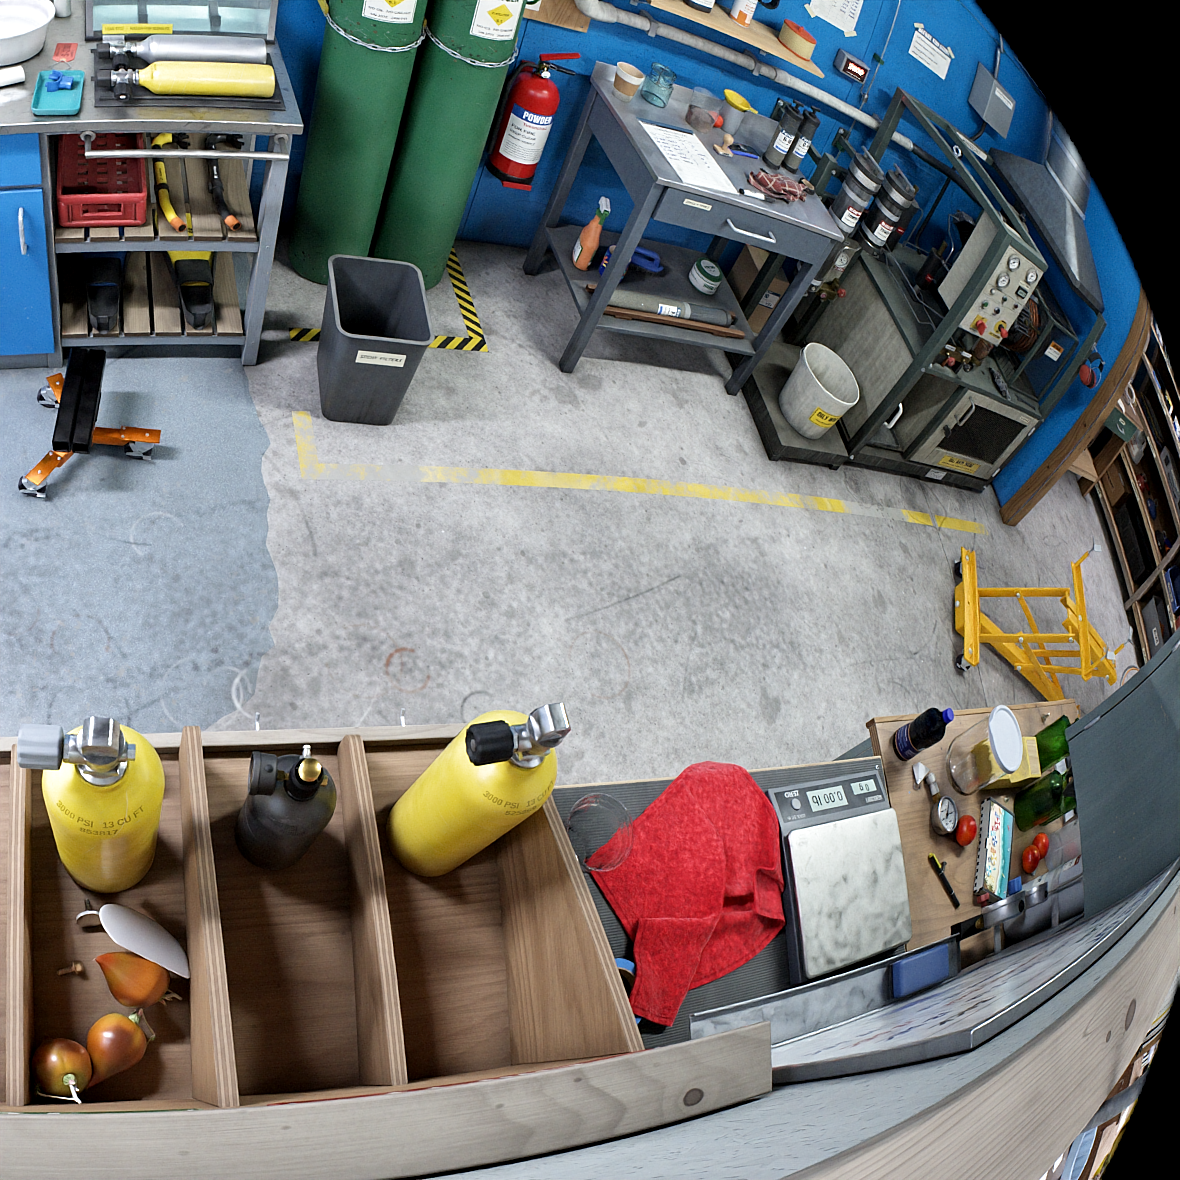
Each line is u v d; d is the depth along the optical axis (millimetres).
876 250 2033
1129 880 586
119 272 2549
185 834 1140
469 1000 1120
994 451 2375
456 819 973
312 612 2399
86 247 2238
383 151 2295
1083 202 1083
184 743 1127
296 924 1158
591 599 2423
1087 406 1816
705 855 1197
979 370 2100
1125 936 376
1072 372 1770
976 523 2598
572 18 1951
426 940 1149
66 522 2481
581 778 2246
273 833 1031
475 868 1181
